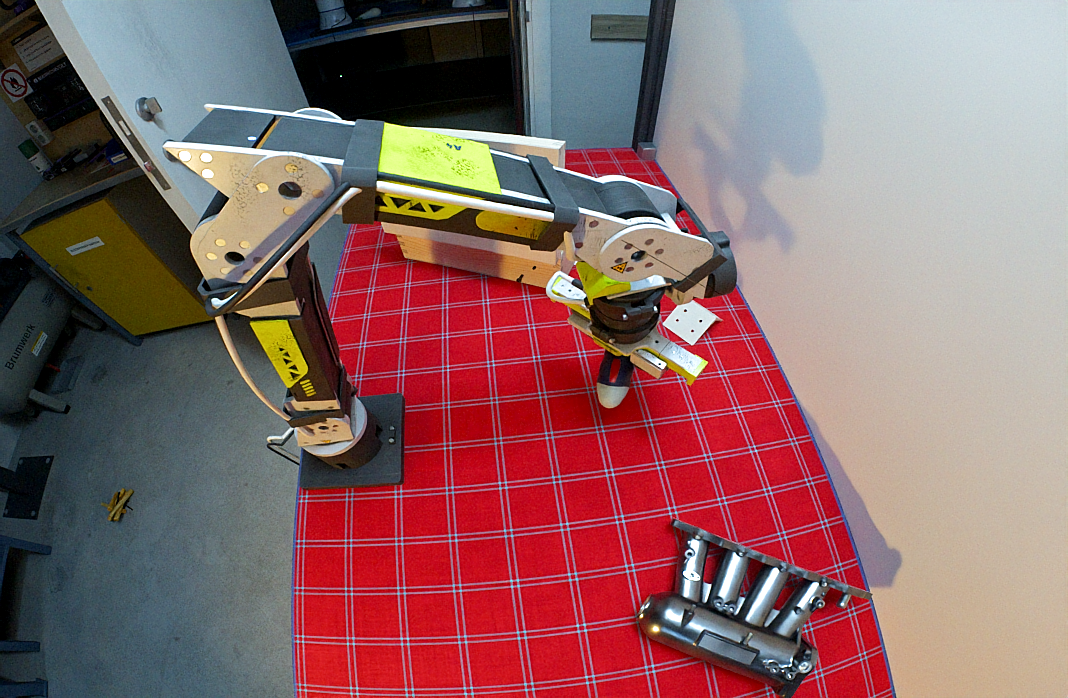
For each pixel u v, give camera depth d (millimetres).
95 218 994
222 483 1234
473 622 415
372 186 178
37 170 962
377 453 521
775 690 308
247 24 795
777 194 533
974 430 278
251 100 887
